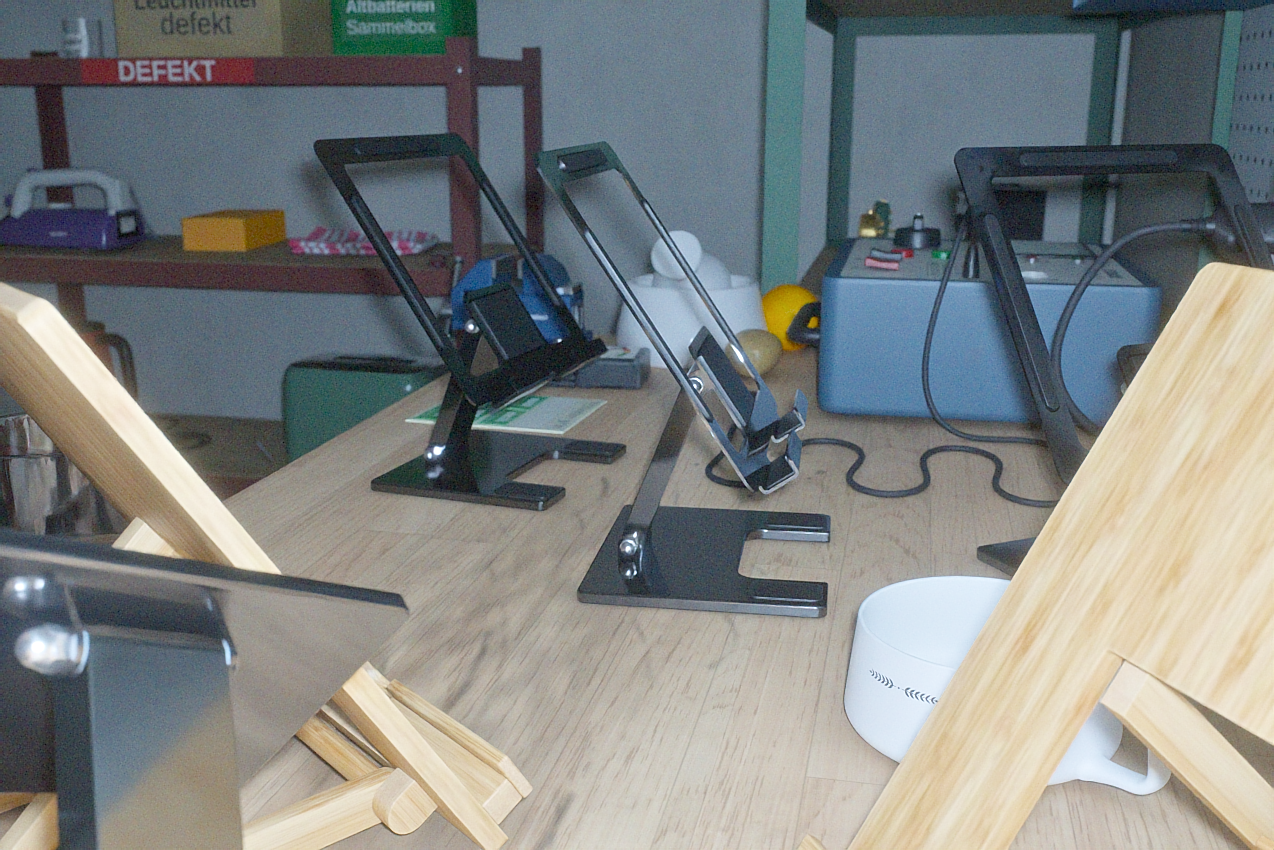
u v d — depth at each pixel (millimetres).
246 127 2417
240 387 2555
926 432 930
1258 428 319
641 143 2262
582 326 1242
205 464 2214
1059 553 354
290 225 2446
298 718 324
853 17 2111
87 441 369
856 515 744
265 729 320
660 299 1140
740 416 620
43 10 2450
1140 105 1914
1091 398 917
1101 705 445
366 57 1923
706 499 773
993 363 926
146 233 2444
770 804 439
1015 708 340
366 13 2015
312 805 399
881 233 1985
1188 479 329
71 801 237
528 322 825
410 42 2014
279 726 322
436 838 418
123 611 257
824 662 549
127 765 241
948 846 337
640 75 2234
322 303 2471
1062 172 646
